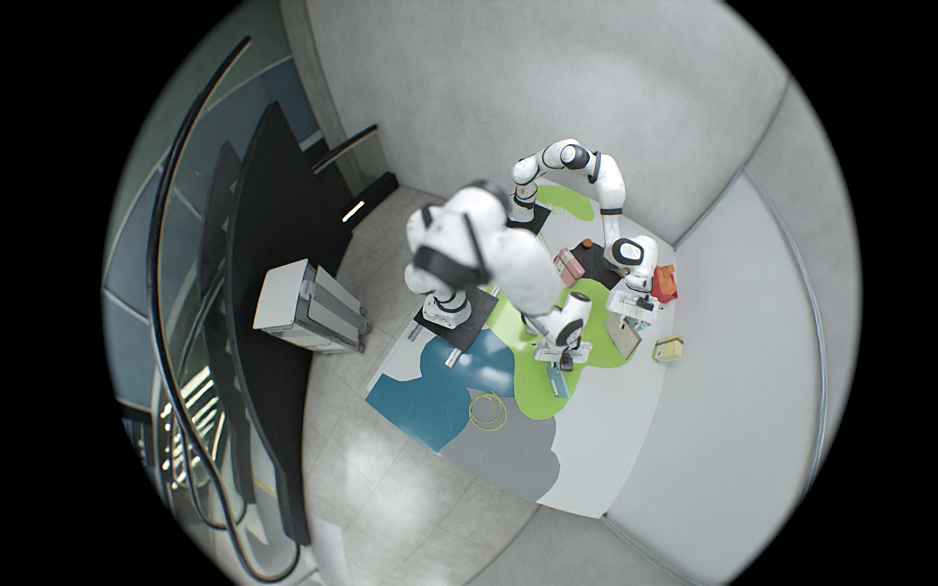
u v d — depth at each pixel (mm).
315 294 994
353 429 1370
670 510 284
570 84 827
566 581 316
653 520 310
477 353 928
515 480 678
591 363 896
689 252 1000
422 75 1132
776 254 266
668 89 494
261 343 1023
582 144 1155
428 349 935
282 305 913
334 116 1802
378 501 1091
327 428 1345
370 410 1456
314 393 1473
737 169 504
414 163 2166
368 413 1444
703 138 565
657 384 822
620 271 1078
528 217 1195
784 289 217
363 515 998
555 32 544
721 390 418
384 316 1818
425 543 922
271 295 942
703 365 584
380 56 990
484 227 323
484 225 323
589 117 961
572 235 1224
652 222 1282
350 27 642
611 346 927
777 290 255
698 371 601
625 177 1160
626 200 1297
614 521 464
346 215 2098
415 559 813
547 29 543
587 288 1066
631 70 541
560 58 696
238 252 792
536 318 597
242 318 855
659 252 1193
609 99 782
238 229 759
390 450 1320
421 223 381
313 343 1273
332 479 1126
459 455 733
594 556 375
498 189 338
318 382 1523
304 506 899
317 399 1452
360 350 1623
